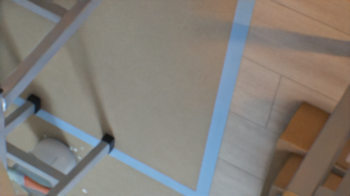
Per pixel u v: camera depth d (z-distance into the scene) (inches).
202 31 72.10
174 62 76.66
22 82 63.16
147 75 79.97
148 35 76.21
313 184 33.75
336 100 68.86
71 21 66.47
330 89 68.44
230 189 84.54
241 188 83.44
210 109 78.17
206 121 79.62
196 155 83.90
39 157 93.66
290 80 70.23
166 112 82.06
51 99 91.59
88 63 83.79
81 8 67.34
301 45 67.08
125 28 77.32
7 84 62.39
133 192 94.72
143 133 86.38
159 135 85.10
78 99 88.79
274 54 69.31
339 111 37.01
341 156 66.74
